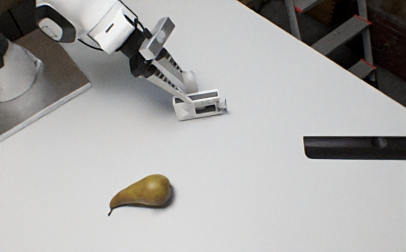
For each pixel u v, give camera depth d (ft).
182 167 2.316
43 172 2.460
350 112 2.371
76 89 2.818
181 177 2.274
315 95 2.498
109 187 2.310
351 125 2.311
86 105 2.777
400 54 5.803
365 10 5.216
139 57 2.090
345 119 2.344
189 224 2.082
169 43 3.063
